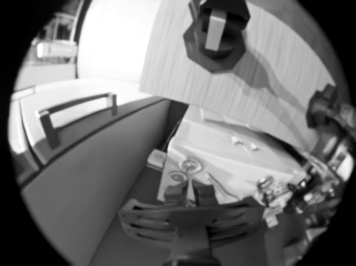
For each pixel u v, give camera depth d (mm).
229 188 321
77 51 883
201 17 116
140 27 746
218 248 367
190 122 449
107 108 248
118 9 575
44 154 74
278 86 238
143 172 833
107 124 283
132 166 575
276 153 526
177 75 298
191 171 295
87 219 181
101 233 247
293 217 484
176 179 328
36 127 72
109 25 704
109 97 256
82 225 148
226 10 84
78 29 645
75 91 327
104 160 293
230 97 301
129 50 901
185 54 262
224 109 323
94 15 560
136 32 780
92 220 207
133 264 199
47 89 272
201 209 61
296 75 192
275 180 274
